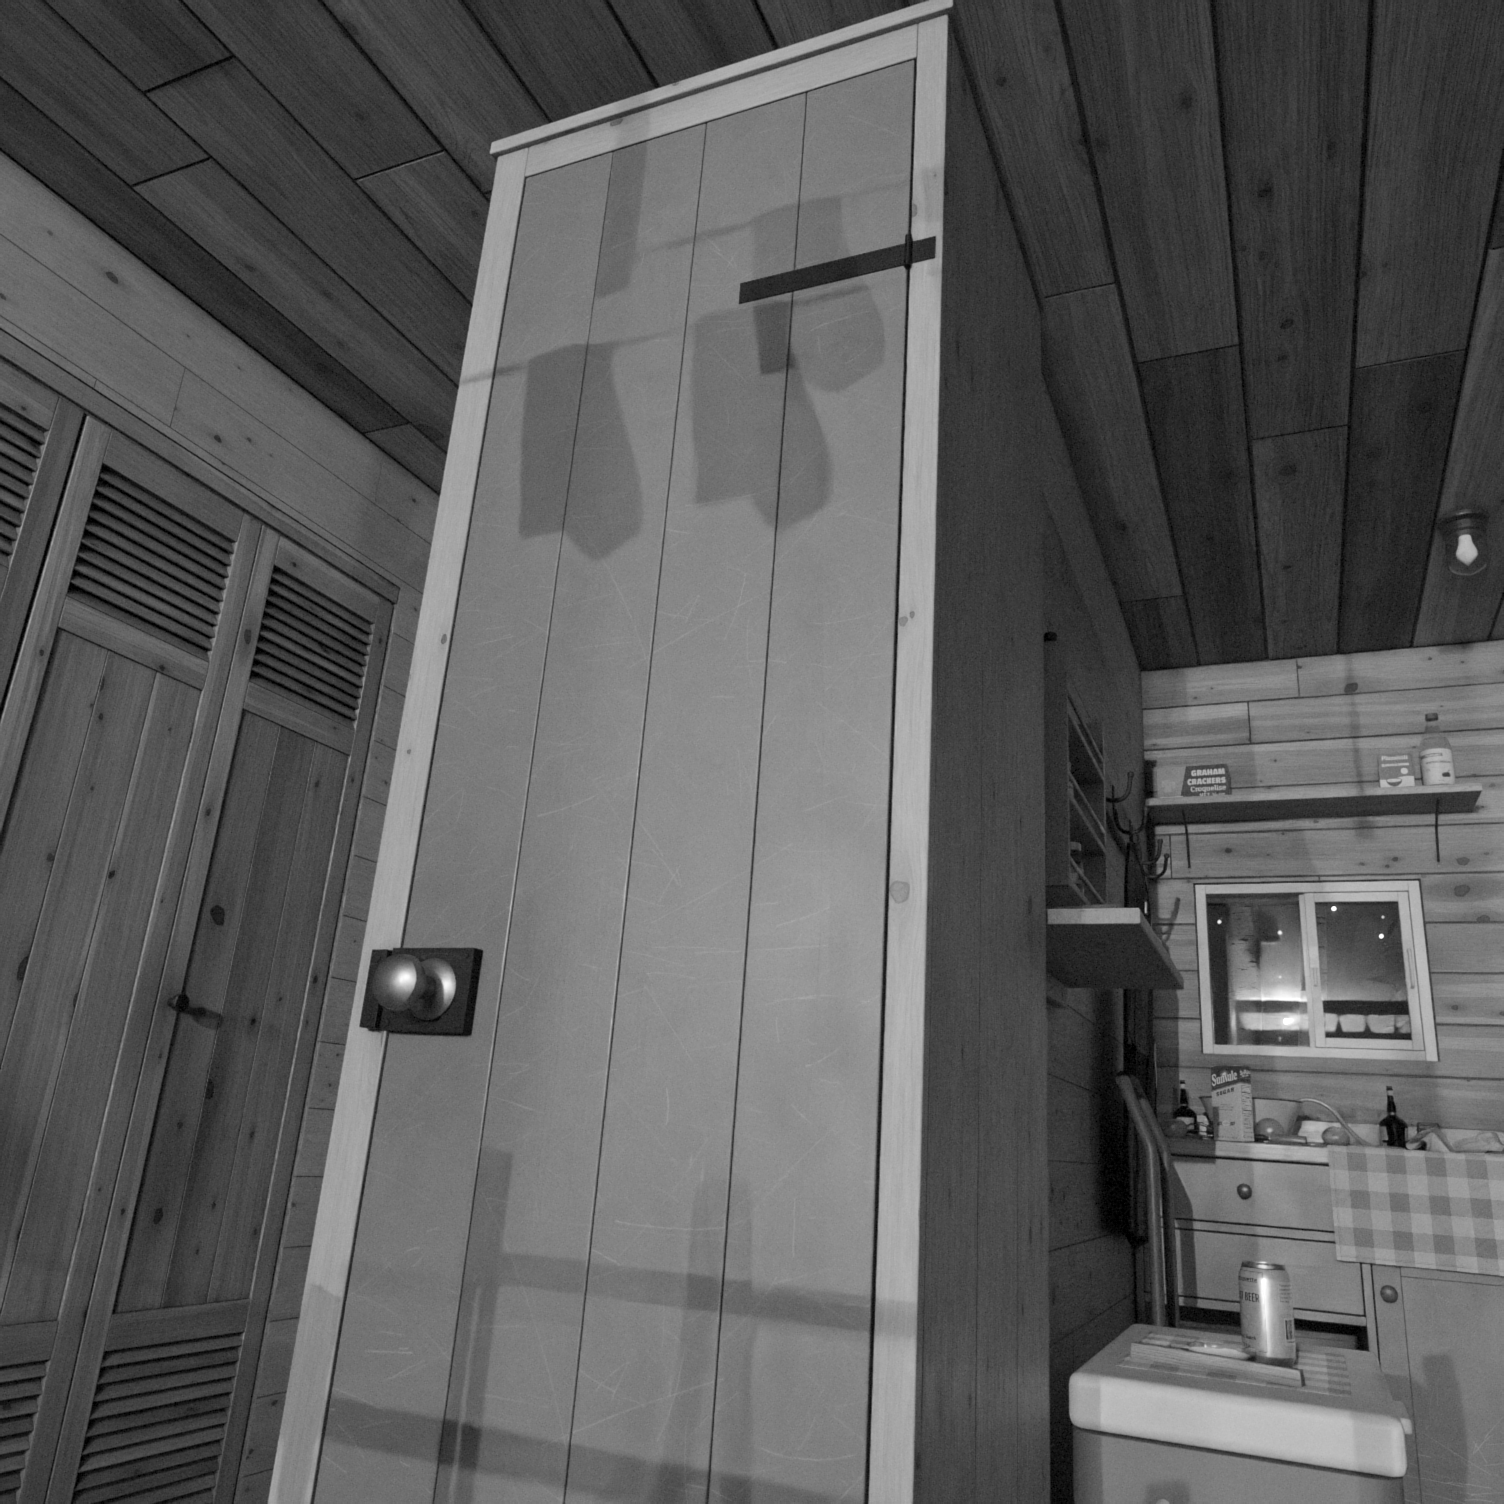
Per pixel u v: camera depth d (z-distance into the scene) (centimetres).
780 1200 100.8
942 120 131.2
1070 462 271.7
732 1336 98.8
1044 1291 138.0
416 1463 106.4
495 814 125.8
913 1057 100.1
